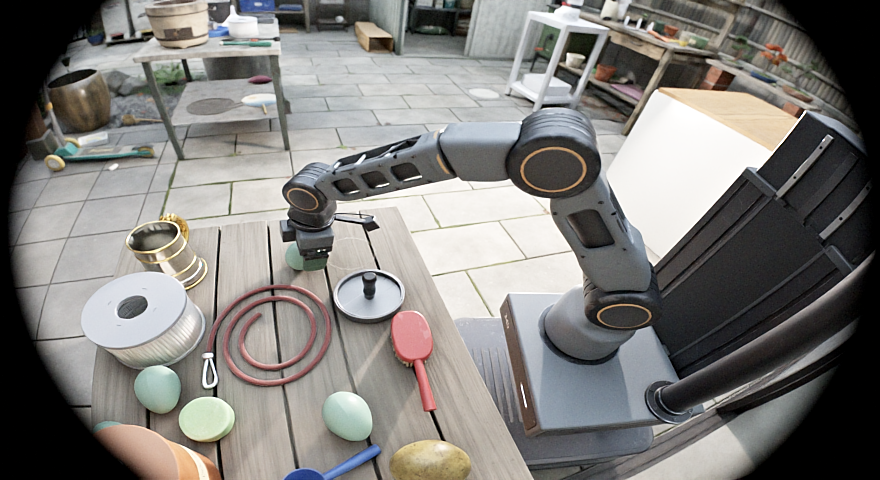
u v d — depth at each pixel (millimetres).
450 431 488
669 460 992
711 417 1113
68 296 1165
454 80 3441
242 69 2457
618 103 3553
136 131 2110
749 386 1217
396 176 464
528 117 421
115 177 1732
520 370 640
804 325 356
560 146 360
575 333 593
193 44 1556
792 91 1930
